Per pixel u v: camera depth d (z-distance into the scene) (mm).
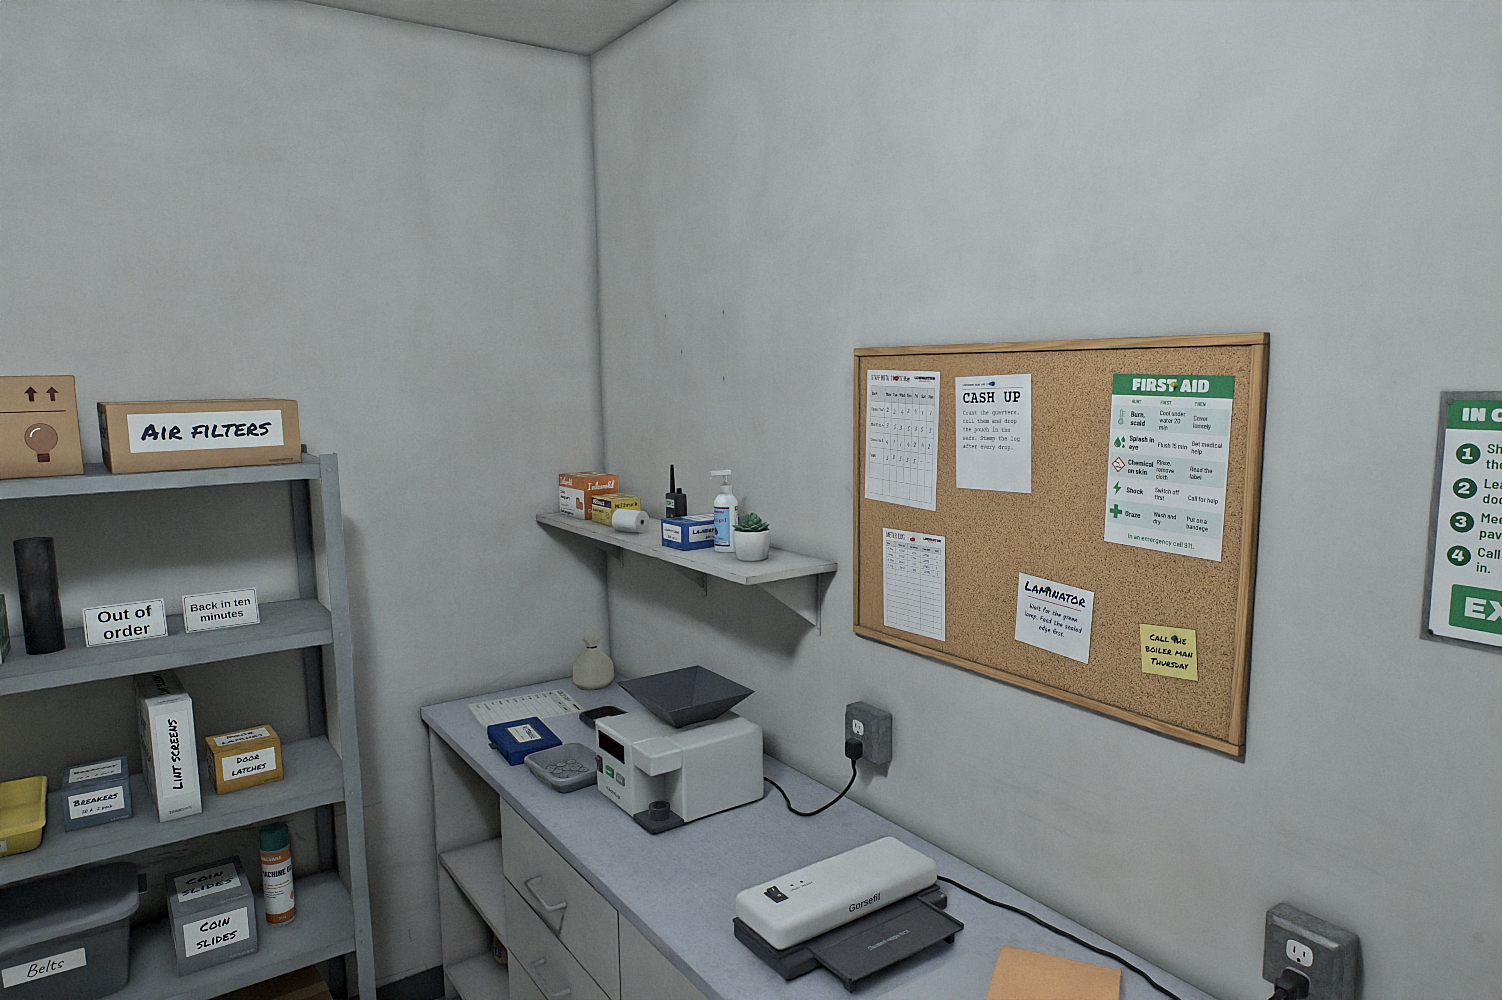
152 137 2236
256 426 2100
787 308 2151
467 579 2777
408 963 2798
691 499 2567
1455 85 1095
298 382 2468
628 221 2716
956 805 1853
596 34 2637
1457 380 1119
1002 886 1749
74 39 2135
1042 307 1587
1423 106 1123
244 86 2330
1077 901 1636
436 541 2714
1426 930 1197
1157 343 1406
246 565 2444
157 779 2070
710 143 2344
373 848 2705
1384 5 1146
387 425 2605
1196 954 1461
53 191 2143
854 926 1577
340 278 2499
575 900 1901
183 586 2369
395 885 2752
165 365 2299
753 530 2104
